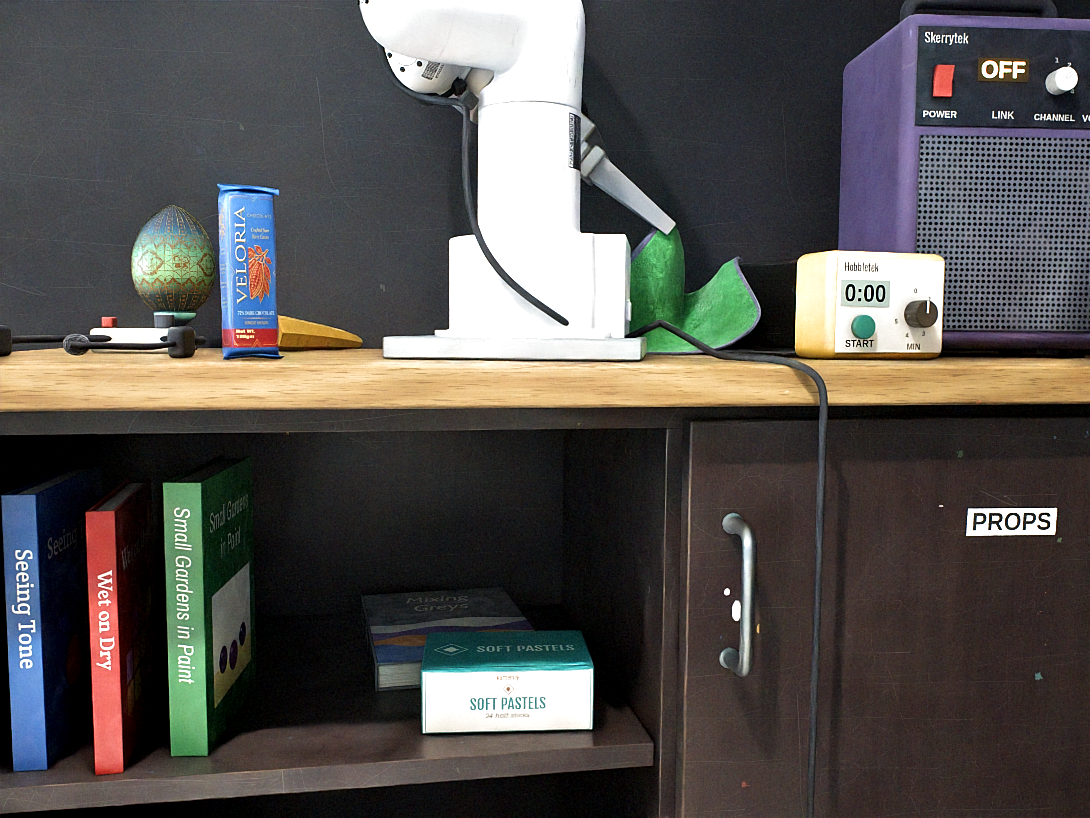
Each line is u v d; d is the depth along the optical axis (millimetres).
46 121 939
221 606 710
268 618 996
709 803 684
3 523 633
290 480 996
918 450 690
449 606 963
